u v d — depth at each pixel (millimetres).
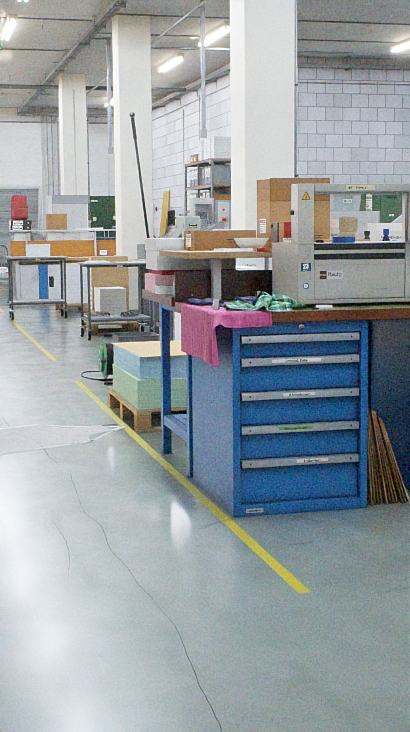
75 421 7112
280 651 3239
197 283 5308
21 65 20262
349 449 4850
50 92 24333
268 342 4678
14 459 5960
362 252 4908
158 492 5190
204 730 2736
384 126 20034
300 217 4823
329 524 4608
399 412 5254
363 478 4850
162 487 5288
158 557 4169
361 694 2938
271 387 4734
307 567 4031
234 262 5835
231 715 2819
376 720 2783
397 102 20042
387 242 4926
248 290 5372
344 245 4889
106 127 27799
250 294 5376
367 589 3782
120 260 13191
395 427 5305
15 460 5935
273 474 4780
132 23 15464
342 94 19782
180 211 24360
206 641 3322
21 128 27313
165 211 25461
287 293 4993
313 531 4504
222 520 4684
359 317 4730
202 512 4819
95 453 6099
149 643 3310
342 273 4896
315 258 4882
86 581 3895
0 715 2832
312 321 4683
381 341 5427
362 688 2976
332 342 4776
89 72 21250
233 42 9998
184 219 11297
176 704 2886
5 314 15999
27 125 27339
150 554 4209
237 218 10086
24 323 14460
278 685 3000
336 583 3848
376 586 3813
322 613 3552
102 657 3206
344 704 2877
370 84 19861
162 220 25691
